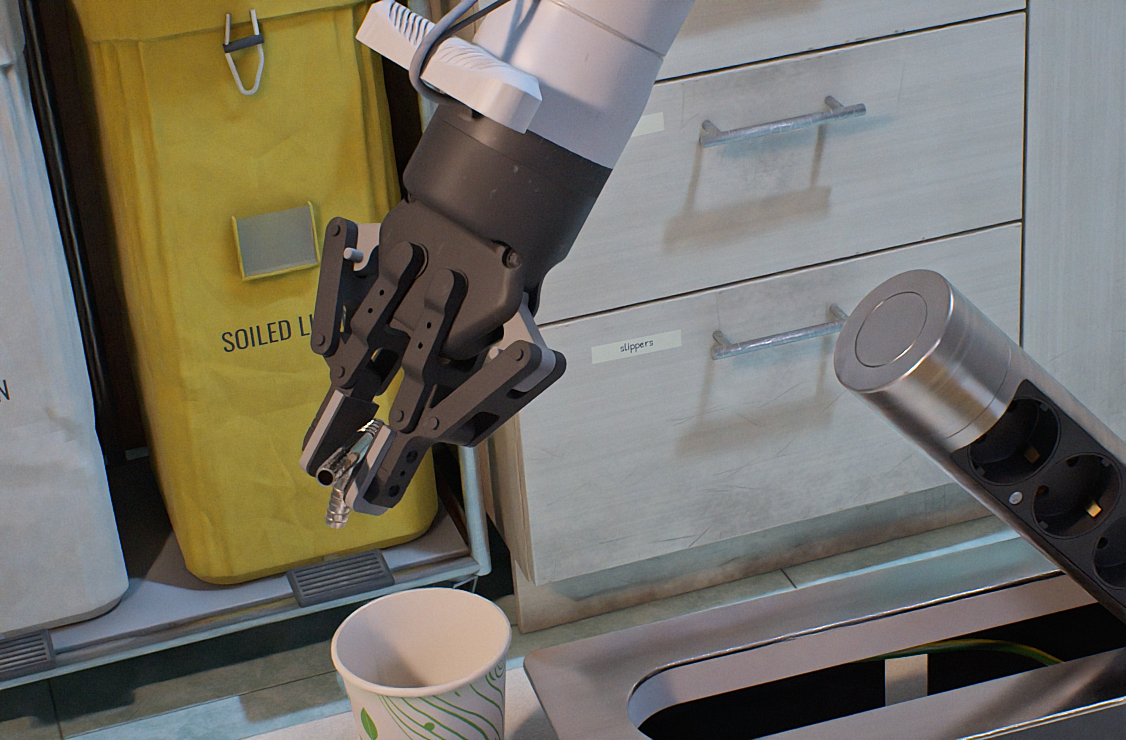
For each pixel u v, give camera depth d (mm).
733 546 2578
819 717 1097
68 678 2532
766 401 2422
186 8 2149
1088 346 2527
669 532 2455
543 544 2411
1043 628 1113
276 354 2335
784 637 1046
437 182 928
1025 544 1096
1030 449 987
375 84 2259
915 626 1065
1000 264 2442
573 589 2534
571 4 913
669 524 2451
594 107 920
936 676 1107
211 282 2281
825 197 2337
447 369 952
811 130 2298
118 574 2406
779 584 2590
